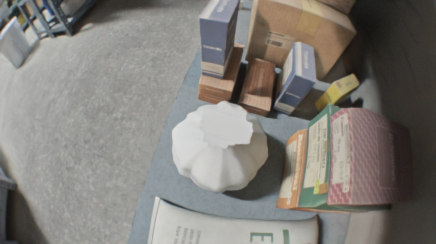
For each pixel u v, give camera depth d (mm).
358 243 234
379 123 159
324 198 185
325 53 357
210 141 195
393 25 228
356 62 436
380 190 125
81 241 374
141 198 318
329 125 214
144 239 282
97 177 476
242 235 222
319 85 442
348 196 131
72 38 779
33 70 691
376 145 147
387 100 279
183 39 719
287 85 310
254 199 324
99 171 484
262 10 310
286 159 345
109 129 545
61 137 523
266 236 220
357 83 330
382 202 118
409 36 175
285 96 341
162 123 559
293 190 266
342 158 163
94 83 625
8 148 470
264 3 293
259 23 343
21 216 345
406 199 113
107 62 672
